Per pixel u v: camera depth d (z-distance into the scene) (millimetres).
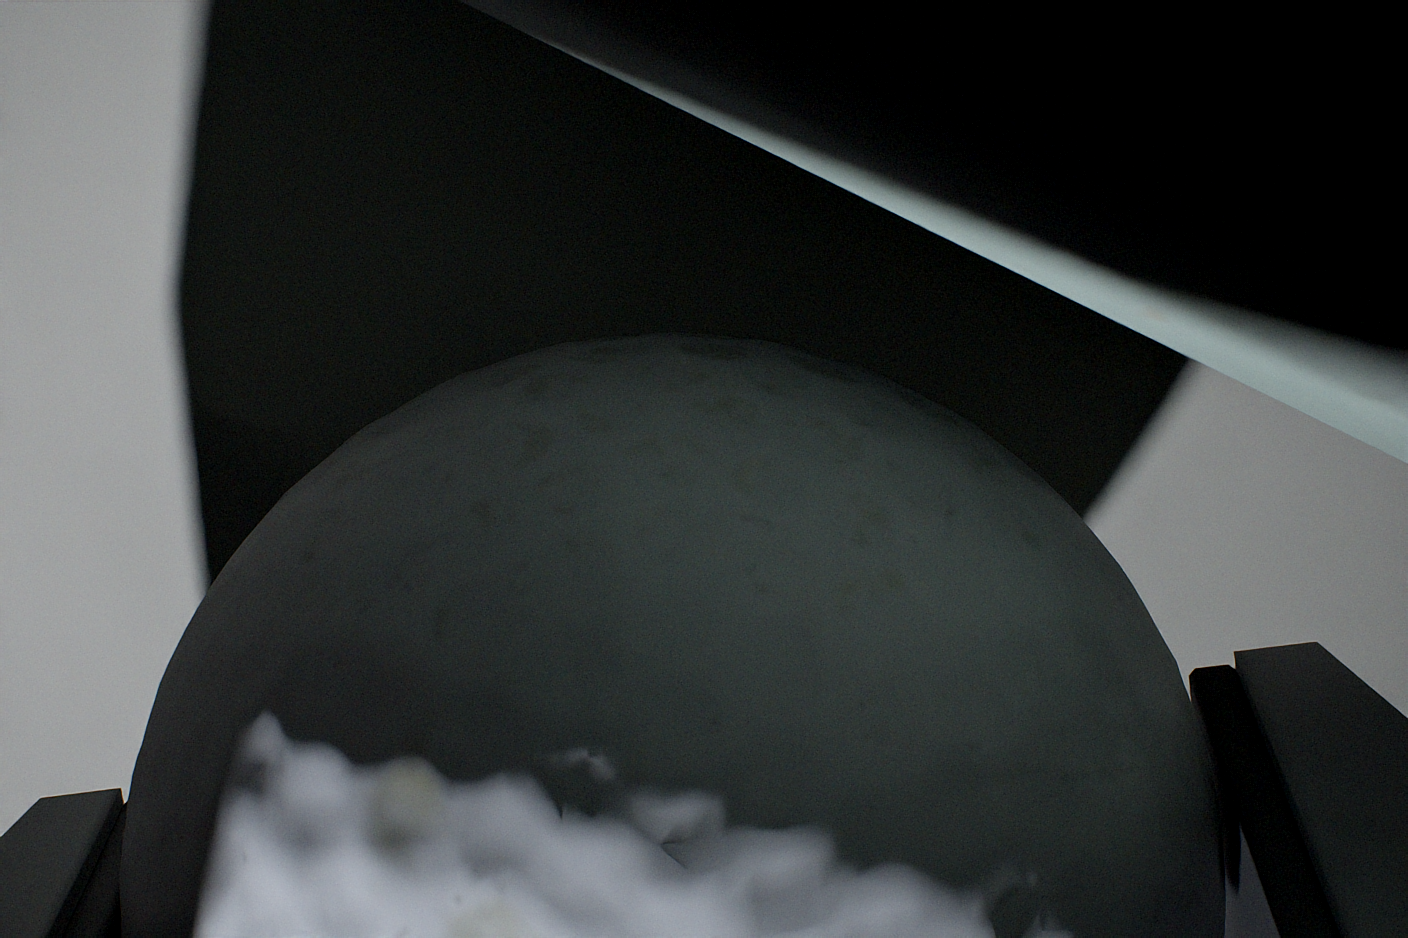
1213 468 152
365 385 148
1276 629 153
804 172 148
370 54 146
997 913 112
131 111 146
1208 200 71
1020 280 149
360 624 115
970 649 114
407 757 112
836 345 149
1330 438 152
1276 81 70
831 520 115
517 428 119
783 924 109
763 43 71
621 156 147
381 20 145
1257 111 70
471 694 112
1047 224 73
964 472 121
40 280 147
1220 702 134
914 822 111
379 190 147
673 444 117
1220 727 132
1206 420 151
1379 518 152
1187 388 151
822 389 122
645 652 111
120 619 150
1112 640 120
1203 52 70
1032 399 150
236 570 123
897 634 113
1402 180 71
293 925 113
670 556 113
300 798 114
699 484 115
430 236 147
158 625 150
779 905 109
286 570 120
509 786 110
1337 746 127
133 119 146
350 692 114
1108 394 151
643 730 110
